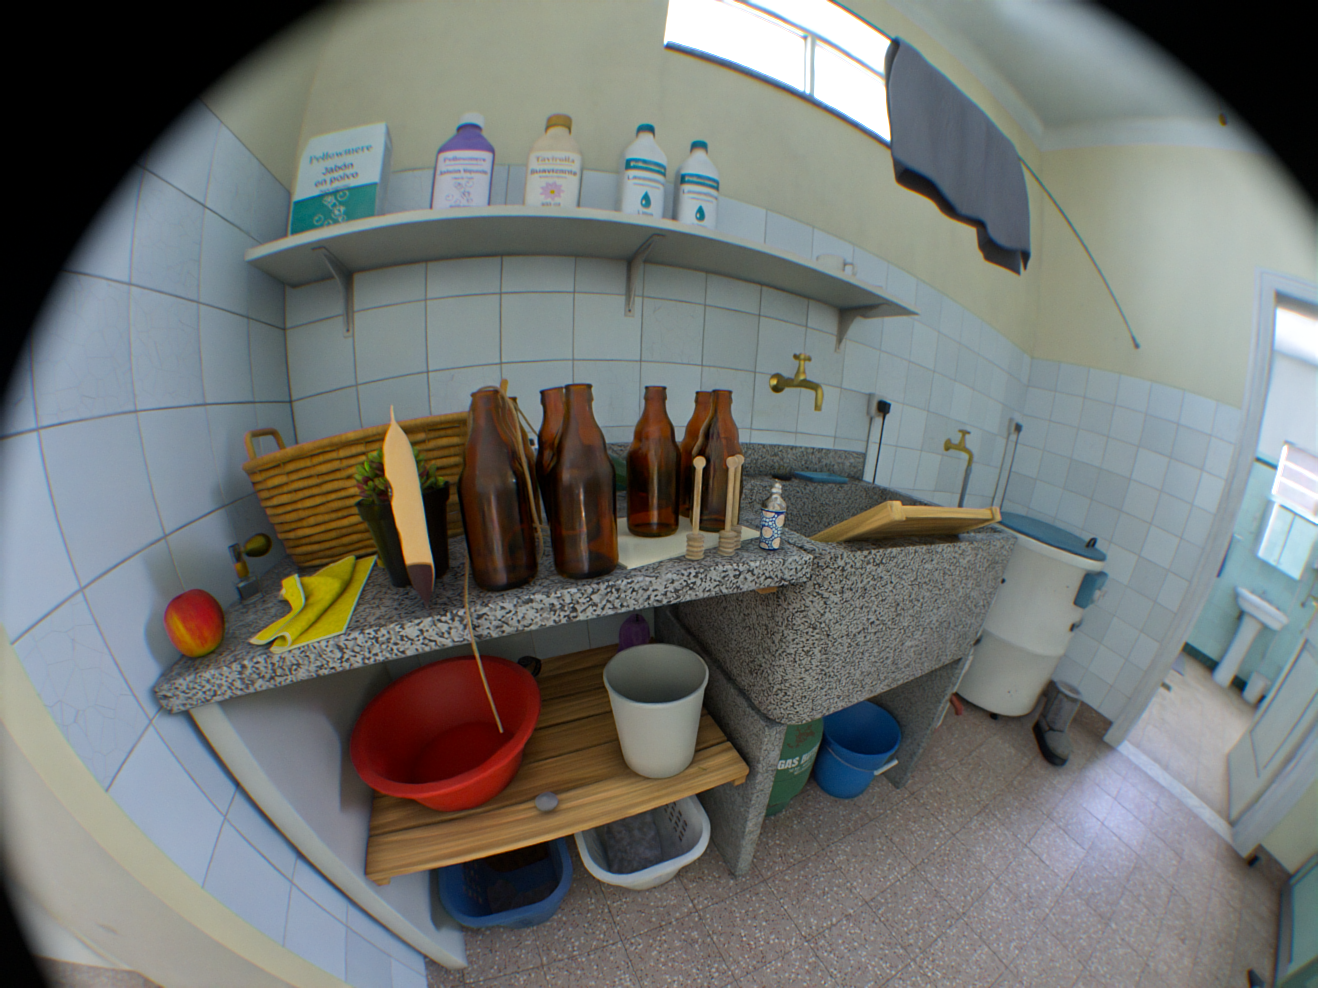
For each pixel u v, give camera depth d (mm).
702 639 862
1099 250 768
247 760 273
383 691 628
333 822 412
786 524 990
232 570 331
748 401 920
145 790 137
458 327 559
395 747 614
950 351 1098
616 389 774
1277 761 645
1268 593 1420
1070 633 1249
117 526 123
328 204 238
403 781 583
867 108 601
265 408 375
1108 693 1363
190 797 196
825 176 627
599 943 784
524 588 358
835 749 1094
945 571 643
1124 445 1073
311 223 243
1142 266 648
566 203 424
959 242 862
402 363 542
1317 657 556
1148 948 578
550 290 598
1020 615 1279
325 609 297
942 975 698
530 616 352
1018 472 1584
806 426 1028
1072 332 1078
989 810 1127
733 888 938
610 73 324
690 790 679
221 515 301
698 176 479
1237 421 590
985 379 1241
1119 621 1278
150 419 141
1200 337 588
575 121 385
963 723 1512
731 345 823
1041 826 1044
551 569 399
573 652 1014
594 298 645
